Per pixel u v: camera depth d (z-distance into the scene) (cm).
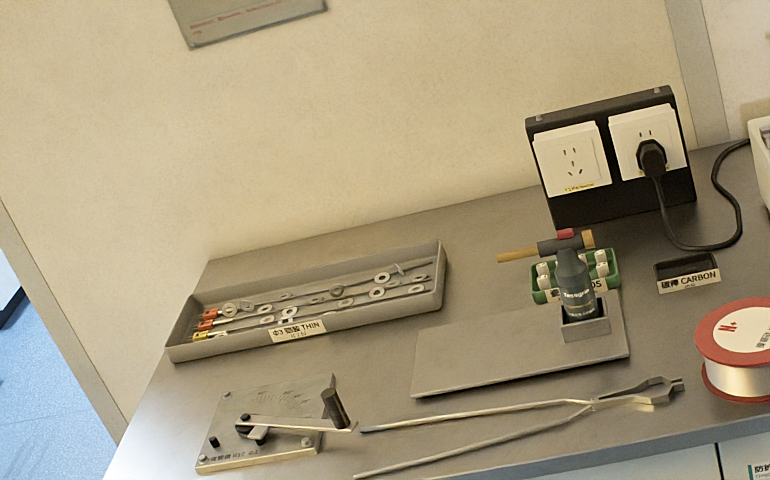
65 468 285.1
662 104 132.9
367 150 159.2
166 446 126.3
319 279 151.9
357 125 157.2
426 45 149.7
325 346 136.2
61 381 332.5
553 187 136.8
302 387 127.2
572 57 148.5
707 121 151.2
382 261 149.4
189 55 153.7
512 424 110.0
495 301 133.1
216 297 155.3
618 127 131.5
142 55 154.3
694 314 117.0
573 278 114.4
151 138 161.5
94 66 155.9
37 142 163.6
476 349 122.6
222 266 168.2
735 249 126.1
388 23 148.5
